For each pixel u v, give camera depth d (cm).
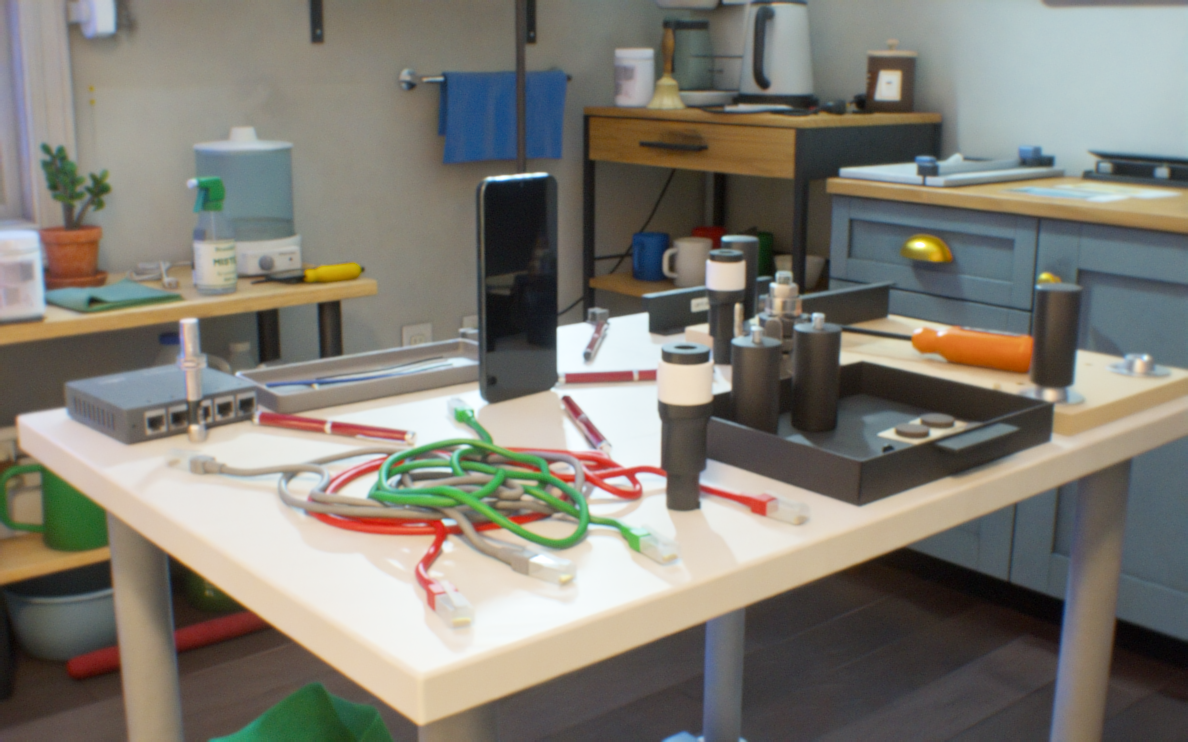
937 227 218.8
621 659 215.2
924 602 237.8
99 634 212.1
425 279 274.1
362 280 223.2
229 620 220.0
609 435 91.1
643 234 294.4
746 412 86.4
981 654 216.9
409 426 93.0
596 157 284.2
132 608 95.5
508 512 73.2
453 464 78.7
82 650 211.5
